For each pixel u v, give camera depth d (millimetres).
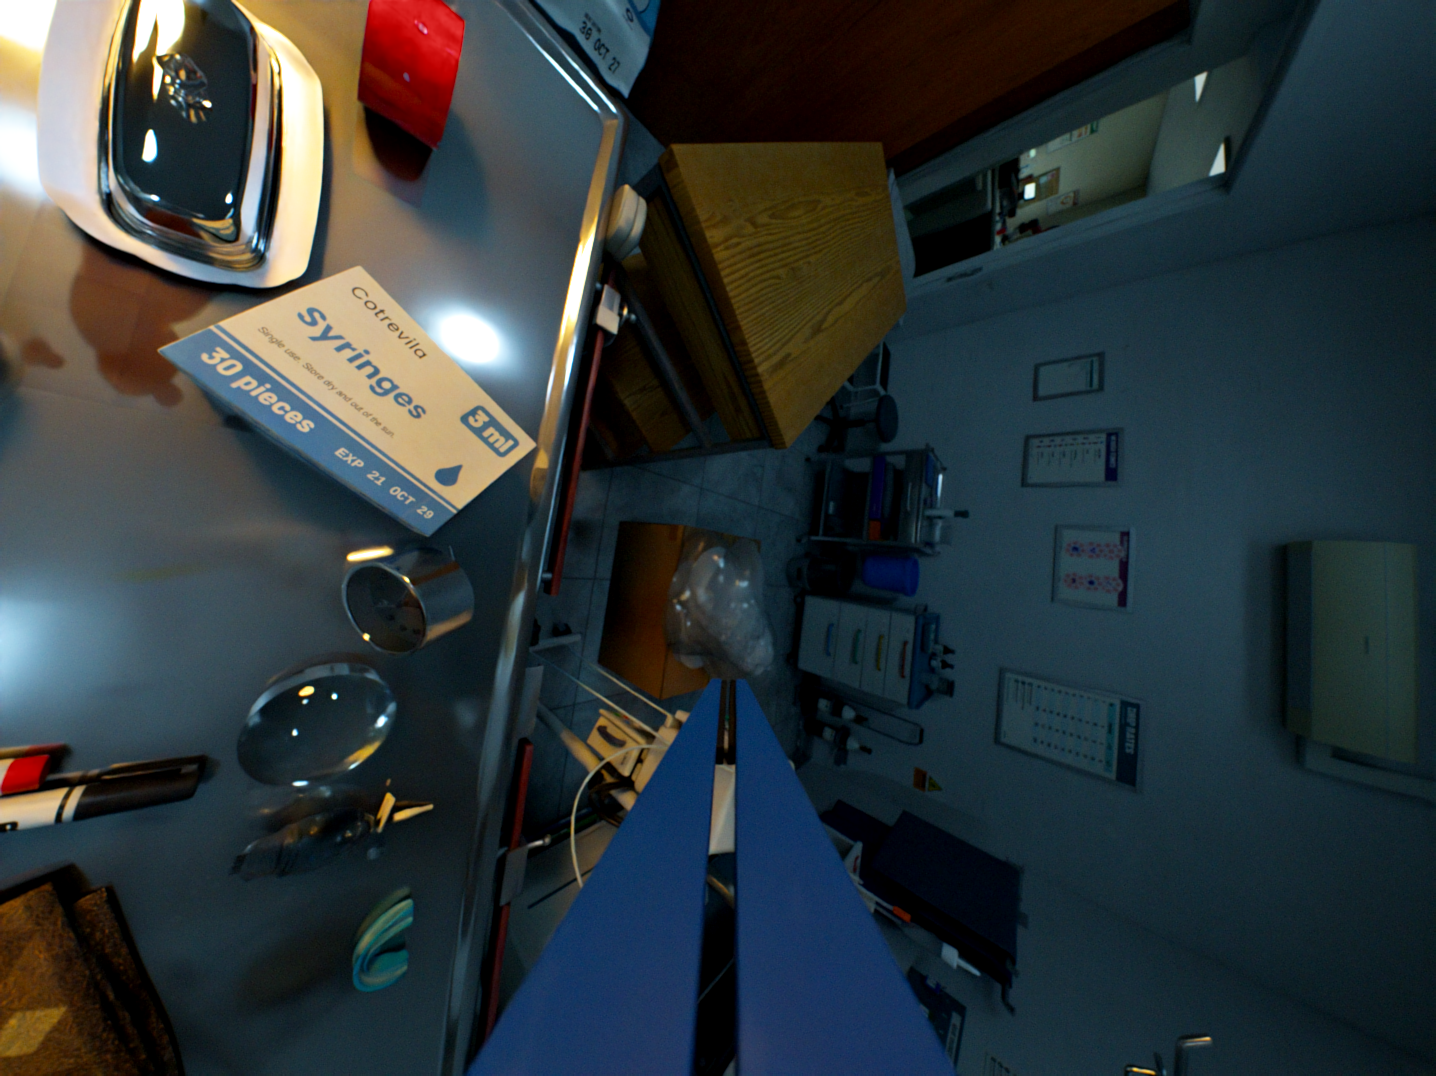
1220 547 1688
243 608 239
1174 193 1617
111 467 196
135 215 184
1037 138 2485
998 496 2297
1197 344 1827
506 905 398
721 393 788
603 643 1438
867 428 2935
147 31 170
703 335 709
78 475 187
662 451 1044
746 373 675
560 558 431
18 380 171
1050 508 2122
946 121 1356
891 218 1167
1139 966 1460
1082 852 1826
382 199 280
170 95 178
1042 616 2074
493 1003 389
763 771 76
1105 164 5280
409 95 243
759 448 810
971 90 1251
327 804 274
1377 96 1124
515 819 404
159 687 213
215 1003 229
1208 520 1724
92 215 179
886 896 1577
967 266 2154
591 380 449
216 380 181
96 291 187
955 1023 1190
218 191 196
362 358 224
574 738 691
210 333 178
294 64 230
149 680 210
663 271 657
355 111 263
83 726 191
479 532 349
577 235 405
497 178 340
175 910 217
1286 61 1102
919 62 1190
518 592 375
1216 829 1570
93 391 189
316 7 241
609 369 944
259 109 208
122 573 201
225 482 230
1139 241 1786
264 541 245
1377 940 1278
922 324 2632
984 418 2411
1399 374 1429
